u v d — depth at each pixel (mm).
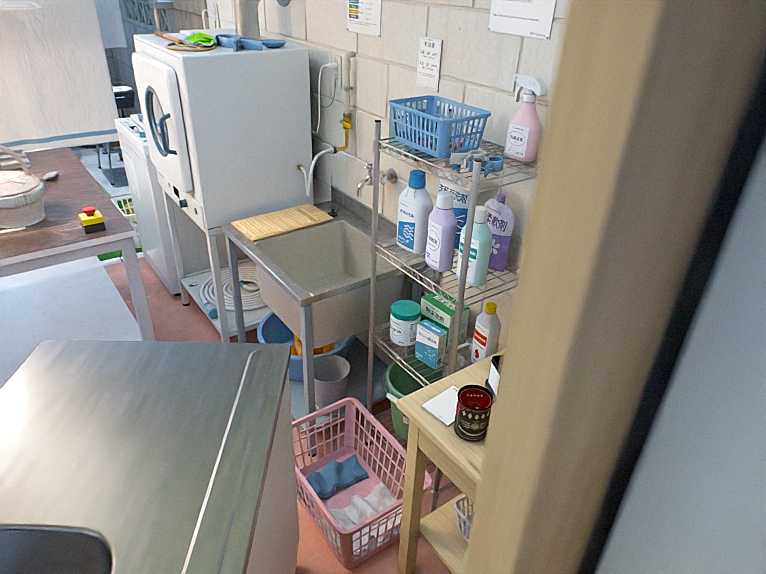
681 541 269
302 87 2269
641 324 222
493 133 1641
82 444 1052
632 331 220
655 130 164
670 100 161
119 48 5137
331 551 1848
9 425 1088
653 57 147
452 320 1867
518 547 255
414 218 1676
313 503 1813
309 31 2330
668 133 169
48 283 2821
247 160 2269
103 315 2589
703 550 260
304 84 2269
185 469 1008
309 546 1861
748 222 205
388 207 2207
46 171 2502
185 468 1010
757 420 223
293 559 1581
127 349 1306
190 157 2198
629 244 186
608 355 217
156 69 2103
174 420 1113
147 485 976
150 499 951
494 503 261
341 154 2389
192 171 2229
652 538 283
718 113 182
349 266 2414
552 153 179
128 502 944
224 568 848
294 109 2292
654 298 218
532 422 223
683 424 251
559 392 207
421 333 1798
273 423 1116
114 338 2439
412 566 1759
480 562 286
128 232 1994
